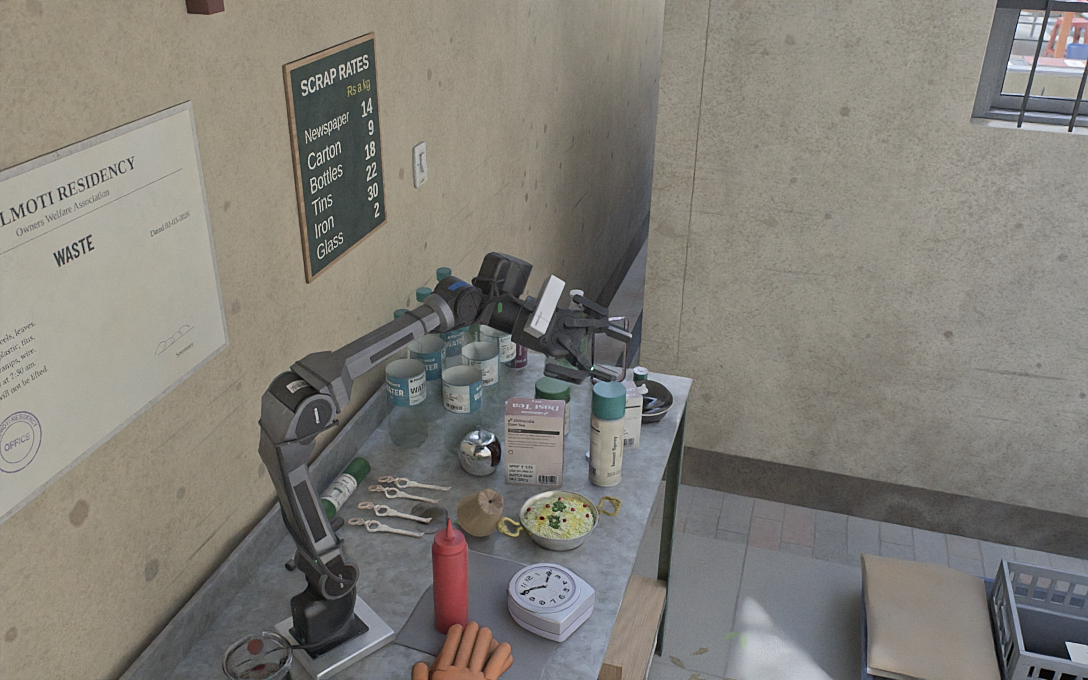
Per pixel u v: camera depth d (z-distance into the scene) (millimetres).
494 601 1528
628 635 2282
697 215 2776
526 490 1792
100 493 1236
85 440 1188
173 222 1291
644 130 4649
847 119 2538
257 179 1478
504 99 2557
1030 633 2387
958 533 2994
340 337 1831
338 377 1227
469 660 1368
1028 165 2460
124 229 1200
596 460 1785
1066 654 2327
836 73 2494
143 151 1212
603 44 3559
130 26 1164
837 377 2876
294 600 1380
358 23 1716
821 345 2845
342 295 1813
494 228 2637
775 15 2474
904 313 2729
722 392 3012
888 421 2893
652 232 2840
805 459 3034
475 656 1370
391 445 1916
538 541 1632
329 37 1625
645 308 2959
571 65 3165
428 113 2079
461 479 1819
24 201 1041
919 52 2416
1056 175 2451
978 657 2255
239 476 1555
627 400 1862
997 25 2405
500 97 2523
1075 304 2581
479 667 1357
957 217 2568
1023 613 2449
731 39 2532
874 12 2404
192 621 1418
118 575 1296
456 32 2165
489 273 1385
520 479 1798
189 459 1415
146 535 1342
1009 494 2885
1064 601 2430
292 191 1583
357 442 1887
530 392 2110
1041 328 2636
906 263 2663
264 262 1533
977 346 2710
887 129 2520
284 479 1229
